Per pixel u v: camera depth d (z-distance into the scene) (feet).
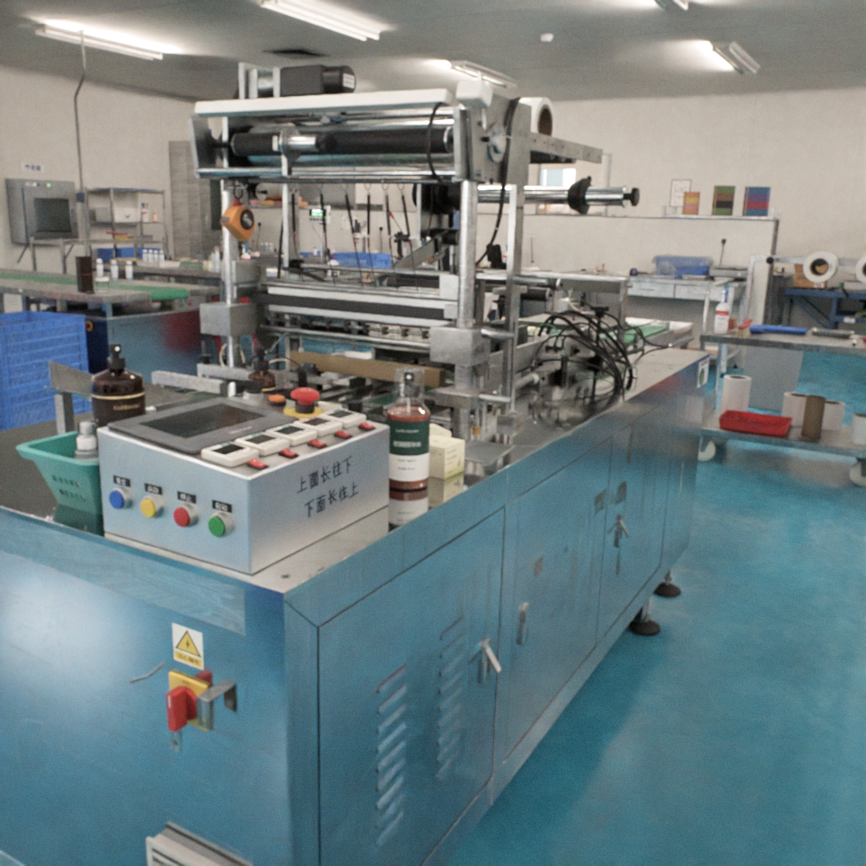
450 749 4.576
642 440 7.192
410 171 4.818
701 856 5.655
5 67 29.808
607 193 7.193
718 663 8.150
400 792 4.145
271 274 21.786
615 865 5.555
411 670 4.060
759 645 8.521
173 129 36.706
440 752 4.490
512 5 19.677
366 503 3.833
